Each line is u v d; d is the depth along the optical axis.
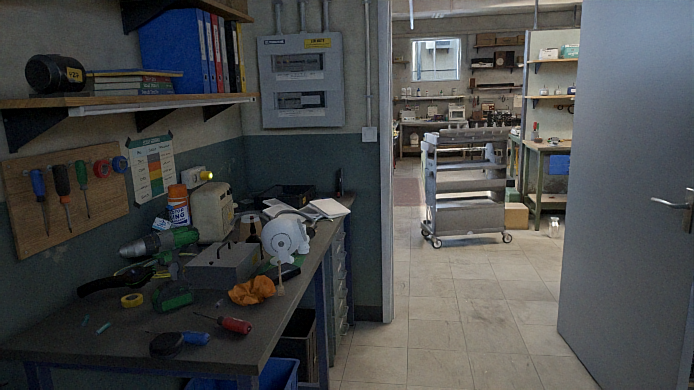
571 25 8.617
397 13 6.800
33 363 1.139
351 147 2.621
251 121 2.676
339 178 2.675
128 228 1.624
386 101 2.520
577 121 2.348
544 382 2.217
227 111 2.483
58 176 1.238
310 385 2.005
